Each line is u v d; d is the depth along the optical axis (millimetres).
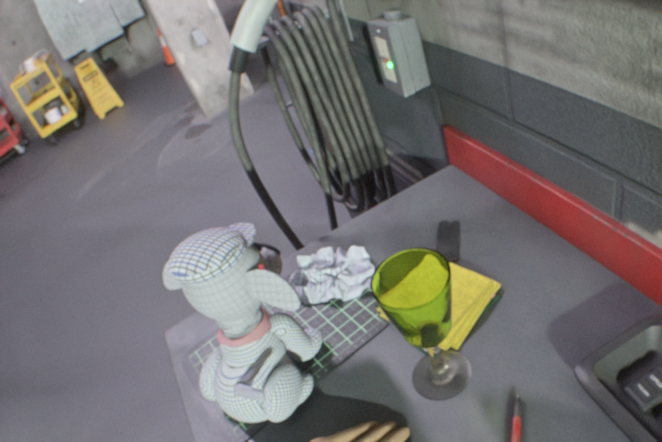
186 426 1755
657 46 408
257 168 2929
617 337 545
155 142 3694
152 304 2279
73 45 4636
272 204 858
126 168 3502
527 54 564
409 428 560
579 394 544
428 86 822
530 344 600
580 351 580
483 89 688
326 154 1261
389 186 1139
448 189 839
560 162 635
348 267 755
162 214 2845
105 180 3469
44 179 3977
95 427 1844
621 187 562
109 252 2715
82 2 4370
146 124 4072
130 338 2152
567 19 478
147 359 2034
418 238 770
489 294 651
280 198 2633
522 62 581
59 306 2484
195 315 765
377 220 823
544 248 701
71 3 4298
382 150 1058
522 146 689
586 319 607
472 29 624
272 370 582
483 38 616
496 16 568
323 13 905
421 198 838
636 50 430
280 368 572
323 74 939
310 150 1506
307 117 968
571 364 571
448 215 793
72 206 3334
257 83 3997
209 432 611
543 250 699
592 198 621
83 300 2457
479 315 642
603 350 538
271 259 567
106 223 2976
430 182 864
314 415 596
